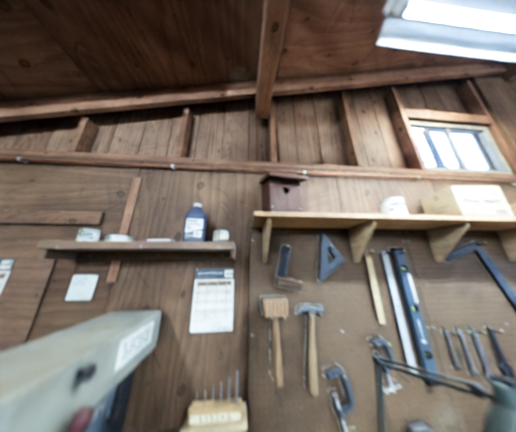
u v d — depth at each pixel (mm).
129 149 1132
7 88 957
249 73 1208
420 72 1498
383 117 1470
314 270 879
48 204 880
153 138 1177
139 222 895
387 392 712
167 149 1161
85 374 350
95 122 1174
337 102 1439
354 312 834
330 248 899
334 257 912
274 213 710
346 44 1188
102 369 422
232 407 622
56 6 742
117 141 1142
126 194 937
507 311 908
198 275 836
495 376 428
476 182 1212
